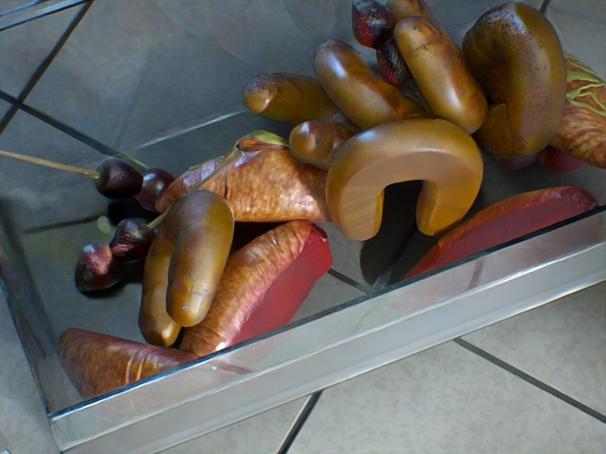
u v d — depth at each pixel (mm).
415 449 1163
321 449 1163
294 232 1157
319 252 1170
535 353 1189
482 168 1139
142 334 1141
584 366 1186
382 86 1143
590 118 1166
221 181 1164
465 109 1127
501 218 1146
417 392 1178
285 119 1193
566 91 1141
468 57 1201
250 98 1169
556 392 1181
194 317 1083
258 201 1158
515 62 1135
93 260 1174
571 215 1121
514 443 1165
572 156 1180
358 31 1154
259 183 1157
